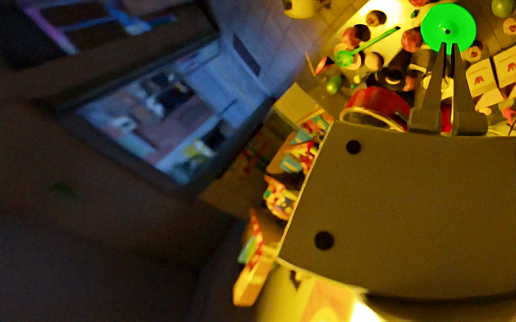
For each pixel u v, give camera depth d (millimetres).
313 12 1154
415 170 52
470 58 537
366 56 581
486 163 56
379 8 498
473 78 513
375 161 52
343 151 52
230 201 626
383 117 482
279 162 848
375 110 488
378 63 581
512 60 480
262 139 1266
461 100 92
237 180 786
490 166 55
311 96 748
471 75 529
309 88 746
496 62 518
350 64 582
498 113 615
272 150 1318
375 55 572
